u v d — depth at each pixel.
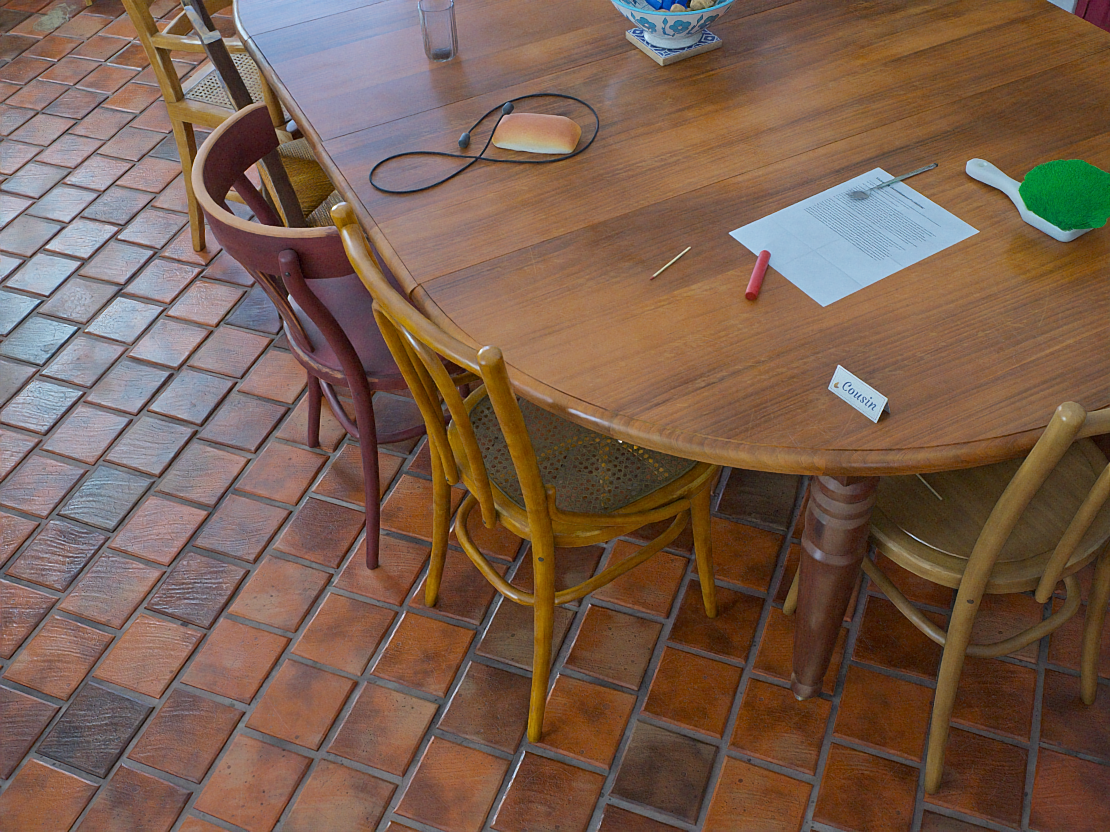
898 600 1.802
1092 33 2.072
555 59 2.108
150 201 3.224
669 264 1.652
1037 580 1.605
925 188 1.758
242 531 2.340
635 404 1.457
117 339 2.796
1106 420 1.261
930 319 1.543
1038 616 2.096
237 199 2.833
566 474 1.784
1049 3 2.162
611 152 1.876
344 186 1.854
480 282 1.650
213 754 1.984
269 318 2.823
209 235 3.086
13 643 2.171
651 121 1.938
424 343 1.403
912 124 1.888
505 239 1.721
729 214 1.736
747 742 1.948
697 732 1.971
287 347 2.742
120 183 3.289
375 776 1.941
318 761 1.970
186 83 2.758
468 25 2.222
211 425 2.563
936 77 1.991
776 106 1.951
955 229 1.680
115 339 2.797
